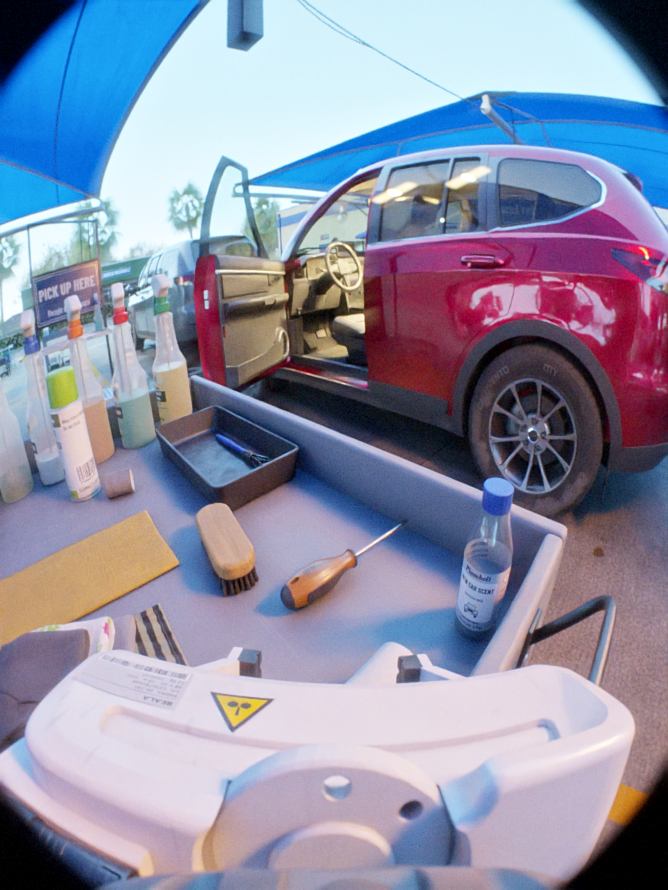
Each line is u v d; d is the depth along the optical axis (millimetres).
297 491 566
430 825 60
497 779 56
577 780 53
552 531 314
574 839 50
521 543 343
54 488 607
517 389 1620
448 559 409
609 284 1132
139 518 504
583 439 1359
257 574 403
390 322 2076
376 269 2057
